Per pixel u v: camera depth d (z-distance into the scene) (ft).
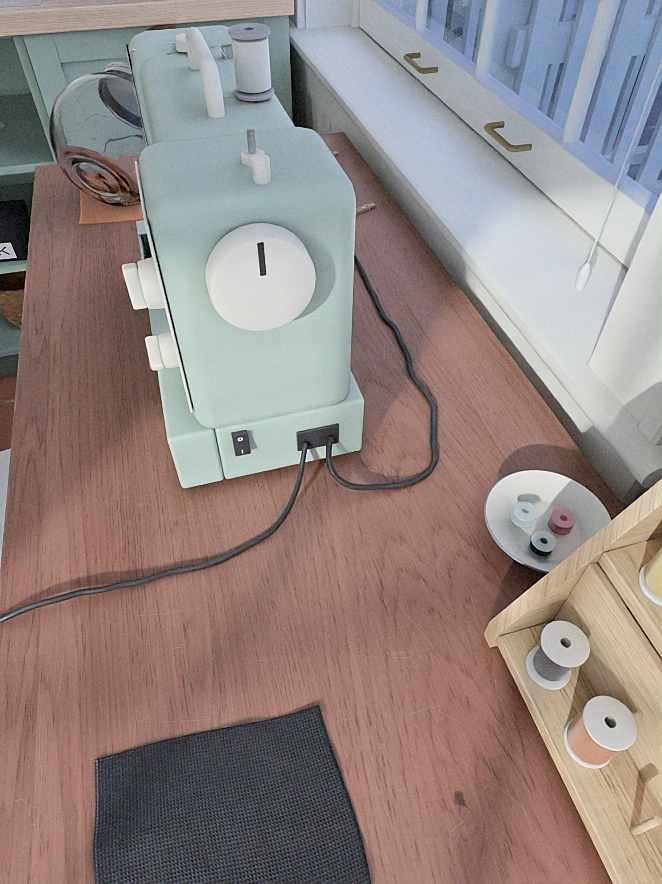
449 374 2.210
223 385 1.560
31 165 4.487
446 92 3.457
